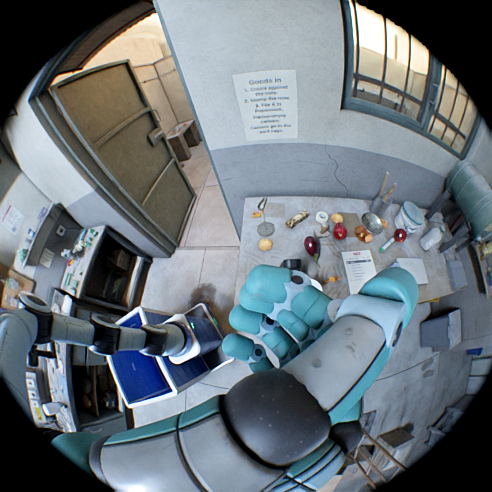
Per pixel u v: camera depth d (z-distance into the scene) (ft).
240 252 2.128
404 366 2.446
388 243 1.731
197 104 1.260
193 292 4.925
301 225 2.172
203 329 2.949
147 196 4.026
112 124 2.187
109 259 4.550
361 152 1.536
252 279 0.273
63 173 1.725
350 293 1.619
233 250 5.414
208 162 8.530
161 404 3.165
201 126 1.536
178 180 5.592
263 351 0.337
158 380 2.933
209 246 5.664
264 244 2.067
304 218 2.177
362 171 1.804
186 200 6.351
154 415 2.915
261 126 1.516
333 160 1.781
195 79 0.968
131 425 2.534
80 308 2.517
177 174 5.465
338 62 0.600
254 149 1.830
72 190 2.248
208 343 2.708
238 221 3.354
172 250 5.643
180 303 4.811
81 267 2.939
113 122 2.187
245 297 0.320
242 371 3.601
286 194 2.528
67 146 1.344
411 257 1.601
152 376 2.877
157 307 4.850
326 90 0.956
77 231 3.642
